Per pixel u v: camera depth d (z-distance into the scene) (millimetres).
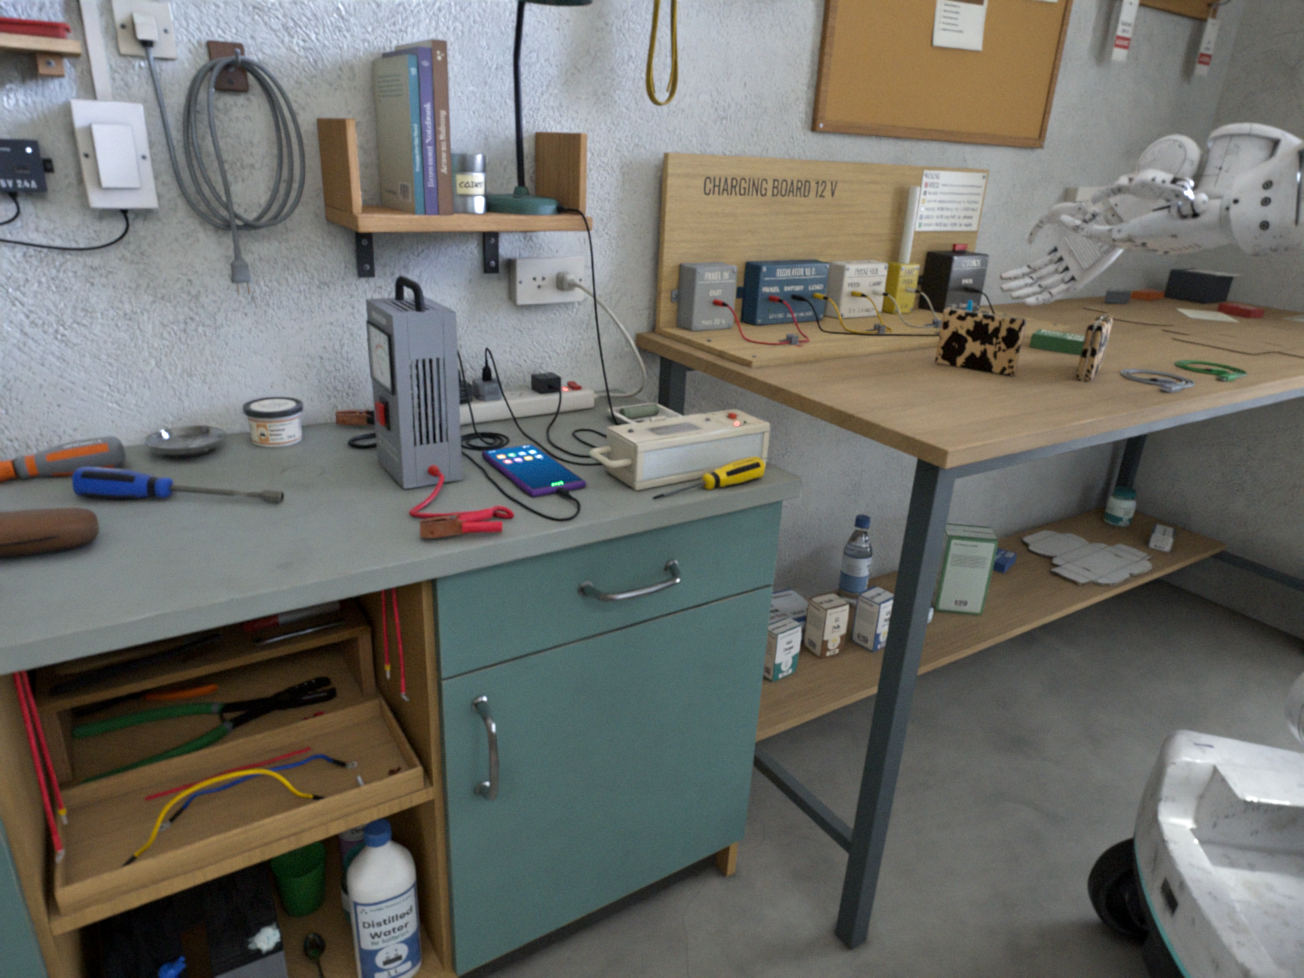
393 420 1030
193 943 1192
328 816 986
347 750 1096
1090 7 1888
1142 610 2437
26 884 821
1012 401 1202
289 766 1017
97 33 976
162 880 901
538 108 1292
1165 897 1124
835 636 1739
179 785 1023
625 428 1114
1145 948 1275
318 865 1275
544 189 1303
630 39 1335
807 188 1575
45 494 980
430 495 1008
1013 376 1347
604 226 1419
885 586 2057
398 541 914
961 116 1769
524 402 1332
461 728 1022
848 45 1553
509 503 1025
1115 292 2130
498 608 992
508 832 1122
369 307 1038
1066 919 1418
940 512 1071
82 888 856
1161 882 1141
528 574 999
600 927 1356
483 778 1067
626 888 1296
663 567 1113
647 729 1202
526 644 1033
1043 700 1999
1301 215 740
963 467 1079
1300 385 1477
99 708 1150
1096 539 2386
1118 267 2295
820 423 1865
